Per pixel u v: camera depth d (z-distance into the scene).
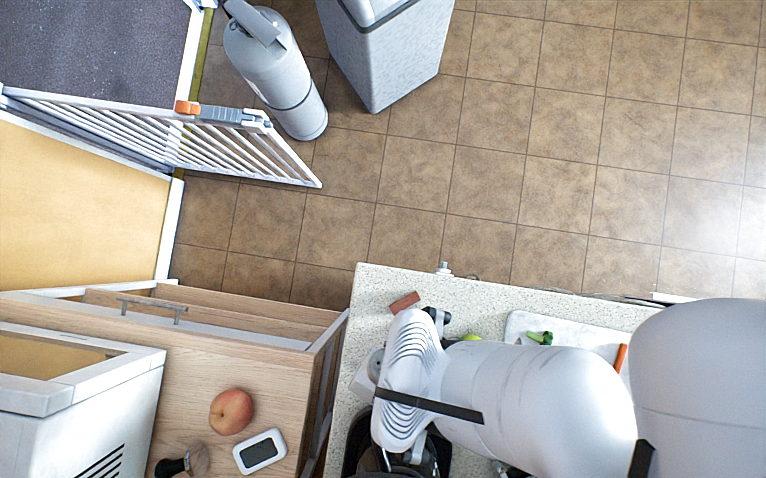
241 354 0.761
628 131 1.613
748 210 1.576
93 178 1.187
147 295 1.548
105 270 1.297
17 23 1.747
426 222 1.623
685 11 1.635
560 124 1.626
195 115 0.873
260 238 1.645
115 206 1.298
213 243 1.652
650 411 0.132
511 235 1.606
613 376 0.192
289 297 1.626
